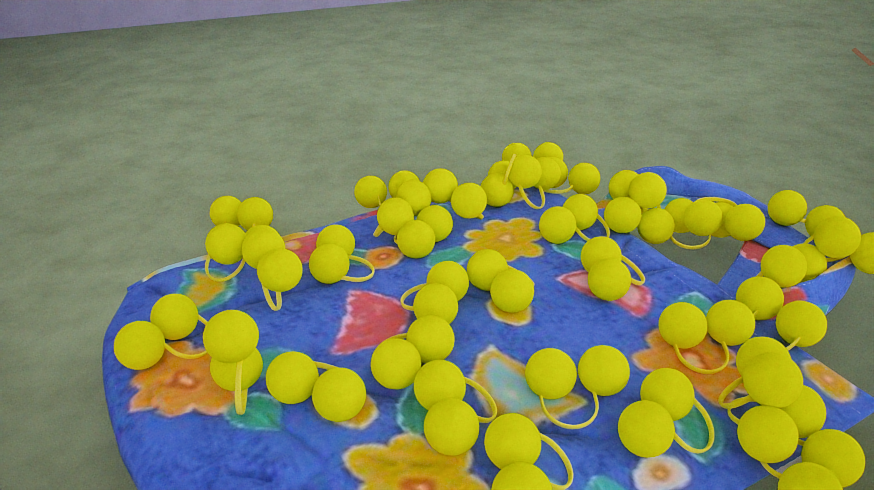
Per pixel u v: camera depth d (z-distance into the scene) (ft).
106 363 1.565
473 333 1.607
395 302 1.710
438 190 2.004
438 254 1.914
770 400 1.273
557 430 1.383
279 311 1.677
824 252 1.707
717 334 1.535
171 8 4.745
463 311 1.674
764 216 2.079
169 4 4.730
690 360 1.534
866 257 1.699
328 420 1.364
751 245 1.991
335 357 1.531
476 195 1.953
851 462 1.227
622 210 1.936
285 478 1.247
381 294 1.744
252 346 1.321
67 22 4.580
